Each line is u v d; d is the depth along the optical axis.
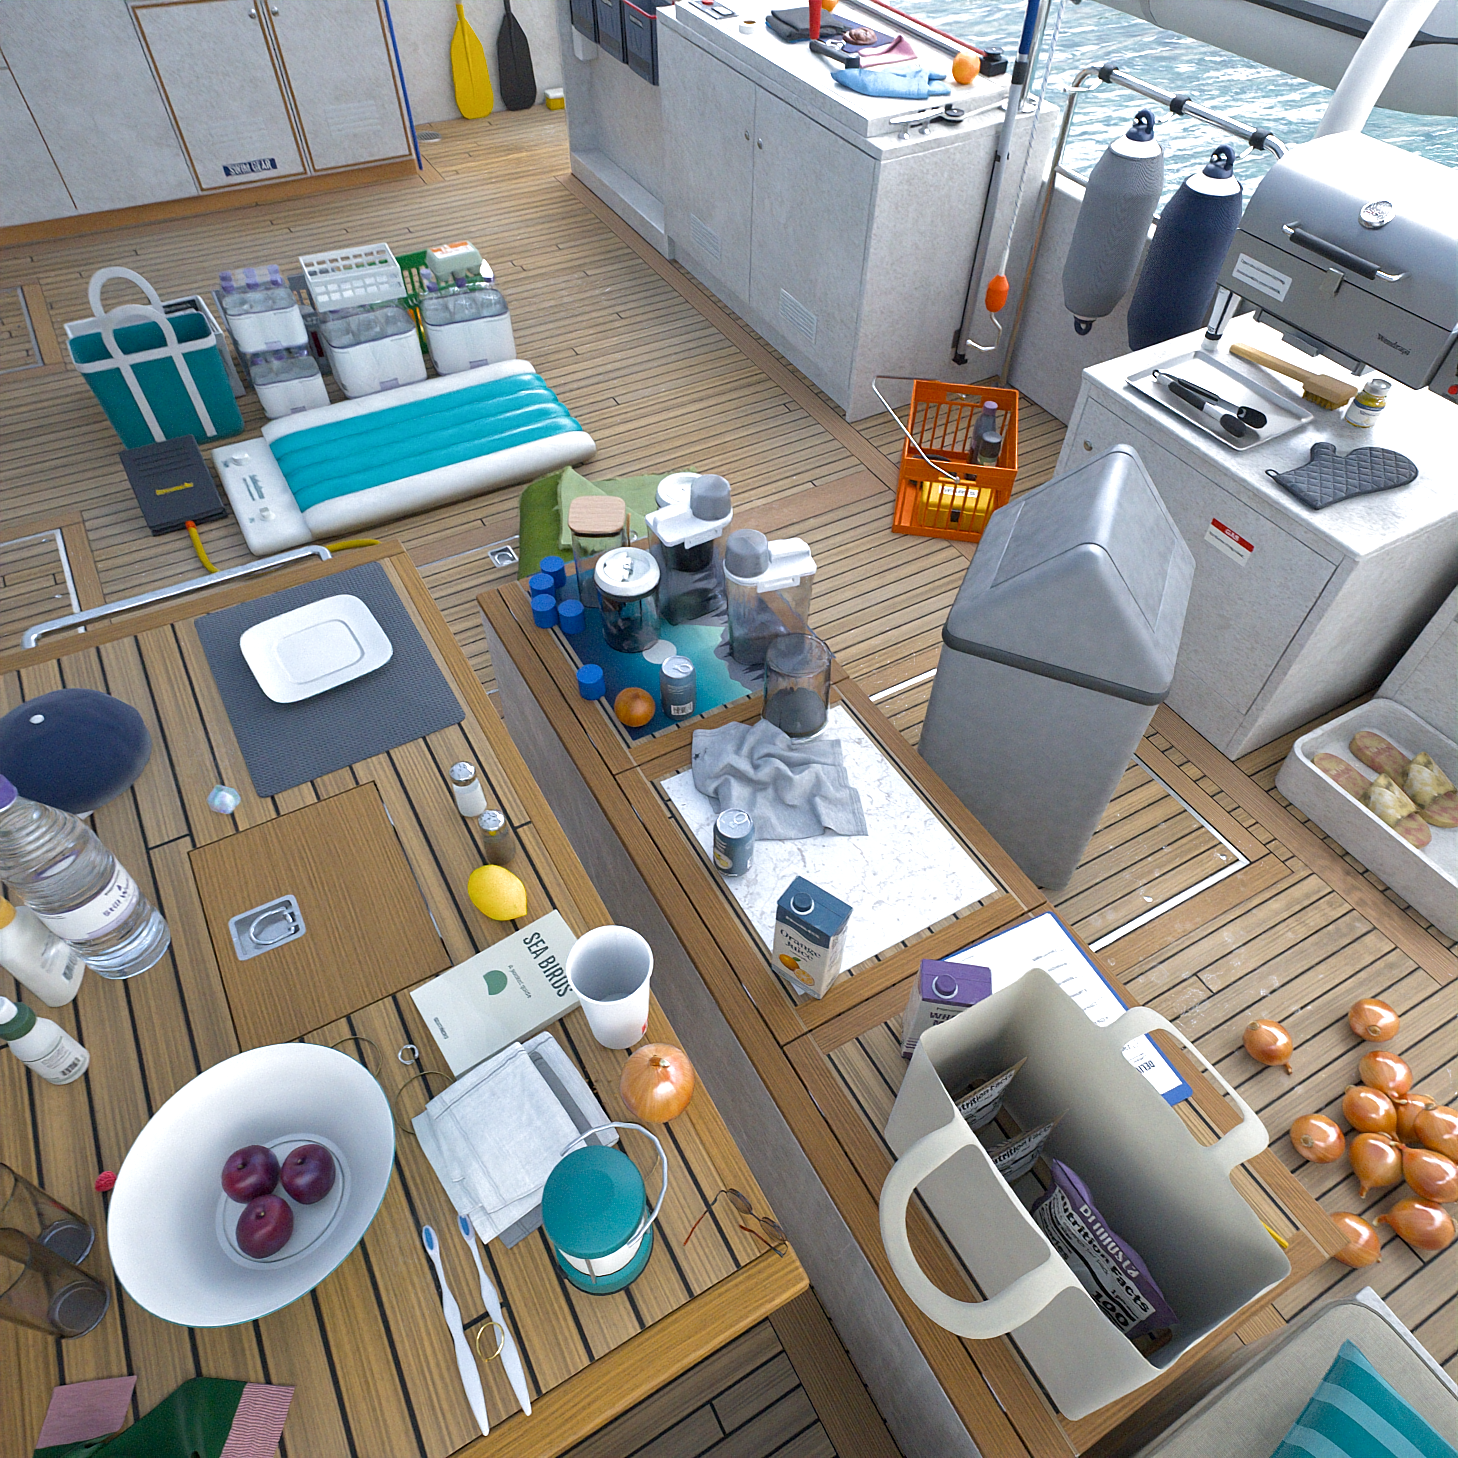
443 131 4.766
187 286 3.772
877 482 3.072
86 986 1.183
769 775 1.722
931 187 2.821
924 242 2.935
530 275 3.887
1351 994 2.006
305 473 2.908
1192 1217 1.091
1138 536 1.661
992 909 1.607
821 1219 1.433
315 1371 0.942
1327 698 2.409
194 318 3.026
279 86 3.991
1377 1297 1.304
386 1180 0.953
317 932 1.230
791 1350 1.599
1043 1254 1.092
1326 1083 1.890
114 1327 0.964
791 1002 1.501
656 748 1.812
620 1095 1.106
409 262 3.542
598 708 1.873
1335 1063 1.915
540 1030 1.153
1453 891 2.031
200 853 1.301
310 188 4.298
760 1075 1.437
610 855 1.827
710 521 1.877
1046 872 2.094
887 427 3.263
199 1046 1.138
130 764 1.356
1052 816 1.966
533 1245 1.010
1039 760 1.872
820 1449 1.520
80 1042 1.140
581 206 4.284
